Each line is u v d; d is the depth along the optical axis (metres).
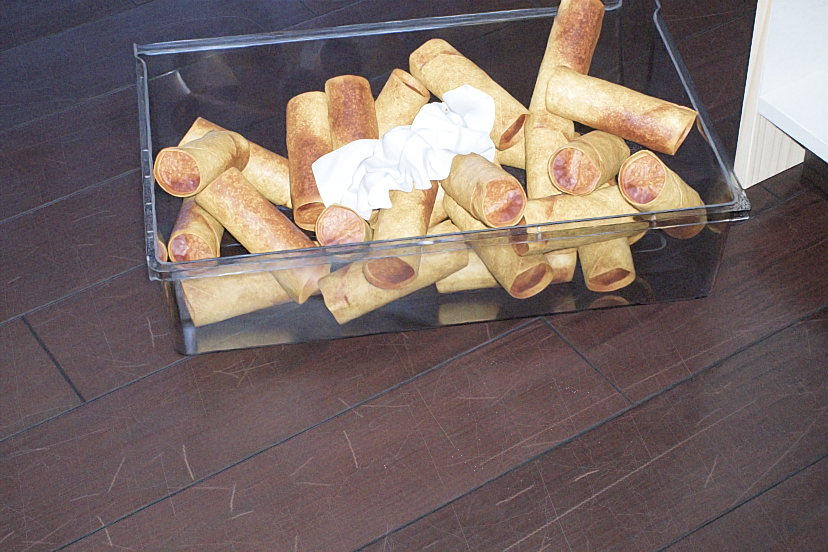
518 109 1.498
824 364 1.436
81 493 1.338
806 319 1.477
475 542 1.298
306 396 1.414
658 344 1.456
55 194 1.613
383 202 1.407
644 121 1.444
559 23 1.531
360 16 1.832
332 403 1.408
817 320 1.476
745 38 1.794
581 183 1.391
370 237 1.447
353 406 1.406
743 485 1.338
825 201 1.595
